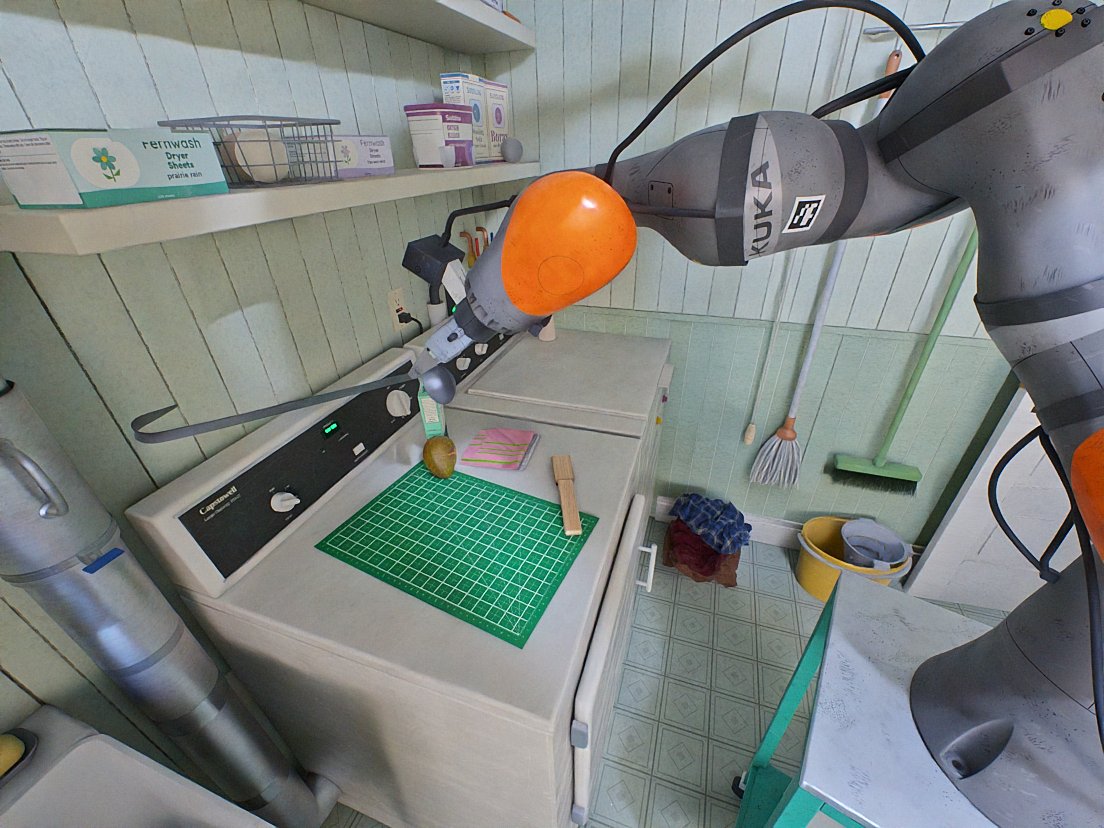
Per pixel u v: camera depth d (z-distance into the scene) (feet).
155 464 2.478
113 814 2.139
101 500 2.264
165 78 2.246
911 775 1.694
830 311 4.853
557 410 4.089
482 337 1.867
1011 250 1.215
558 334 5.613
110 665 2.065
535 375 4.622
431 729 2.334
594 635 2.584
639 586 6.008
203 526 2.365
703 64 1.202
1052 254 1.155
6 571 1.695
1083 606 1.448
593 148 4.796
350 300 3.665
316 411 3.048
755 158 1.314
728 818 3.905
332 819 3.956
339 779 3.538
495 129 4.550
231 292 2.735
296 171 2.859
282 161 2.219
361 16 3.199
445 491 3.141
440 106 3.397
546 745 1.986
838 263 4.396
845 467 5.344
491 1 3.982
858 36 3.738
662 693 4.824
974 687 1.664
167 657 2.212
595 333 5.739
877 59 3.769
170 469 2.556
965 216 4.096
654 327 5.567
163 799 2.179
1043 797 1.458
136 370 2.326
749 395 5.619
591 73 4.475
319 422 3.042
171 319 2.446
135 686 2.163
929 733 1.770
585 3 4.203
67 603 1.845
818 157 1.303
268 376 3.064
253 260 2.836
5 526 1.612
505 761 2.231
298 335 3.242
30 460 1.531
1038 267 1.184
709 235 1.442
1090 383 1.163
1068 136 1.057
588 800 2.888
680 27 4.074
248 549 2.580
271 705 3.088
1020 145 1.106
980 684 1.645
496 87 4.437
